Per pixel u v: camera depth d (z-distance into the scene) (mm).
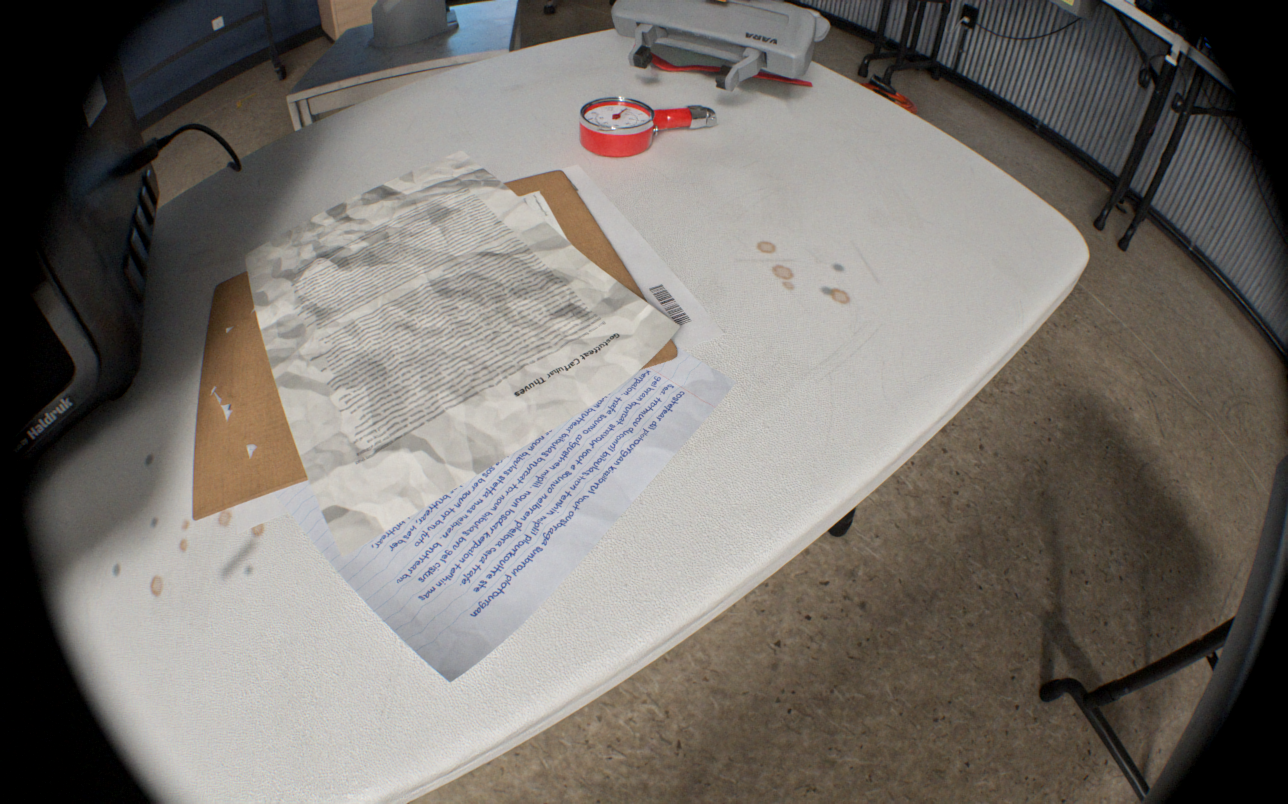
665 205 420
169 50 1948
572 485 280
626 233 396
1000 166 1824
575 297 351
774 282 374
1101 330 1310
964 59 2222
